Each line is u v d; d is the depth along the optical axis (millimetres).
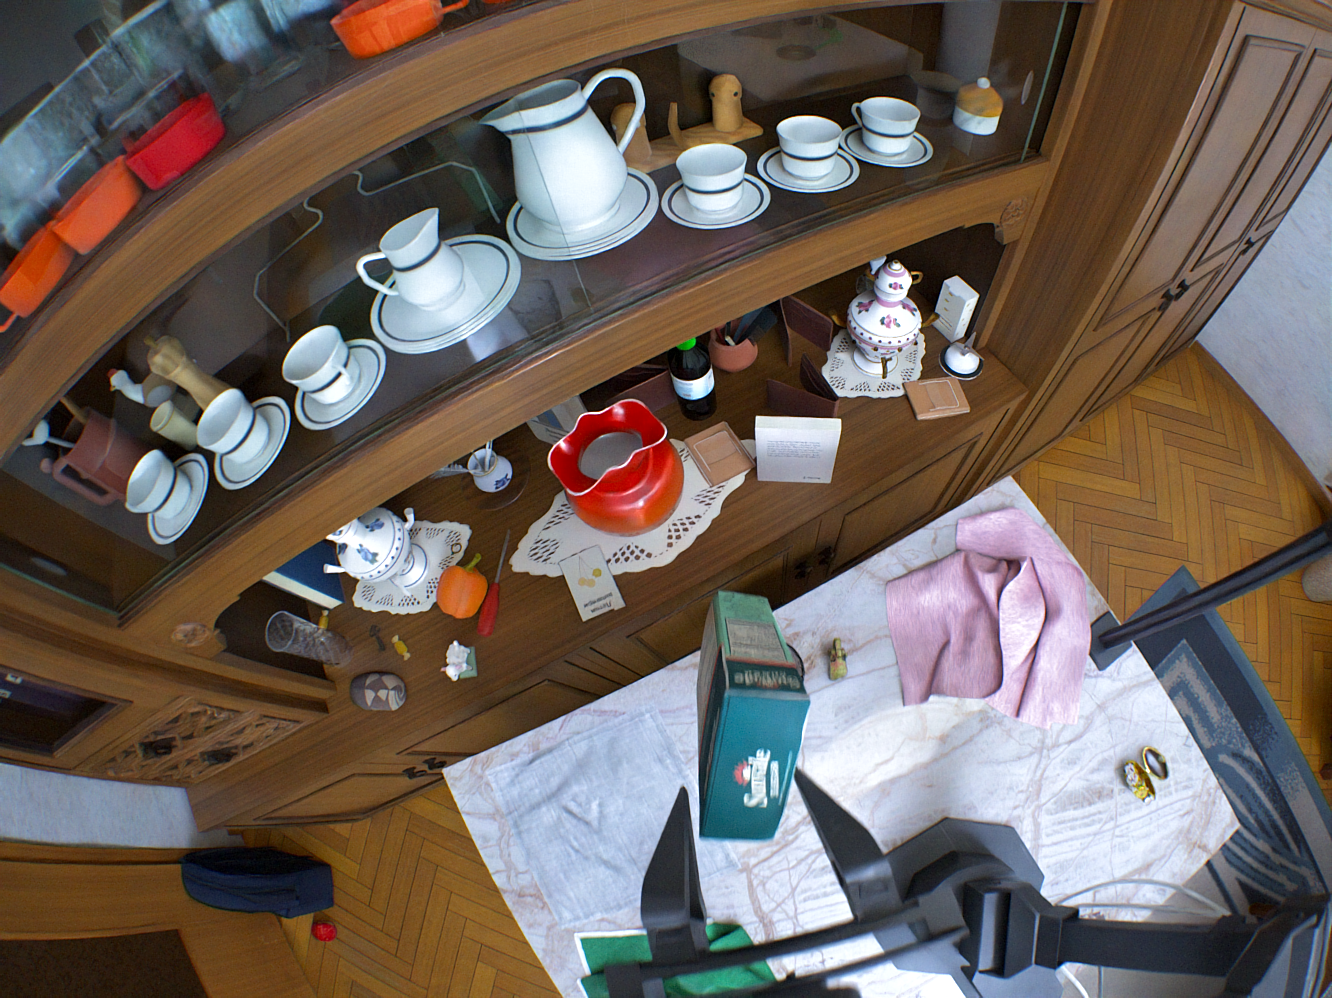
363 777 899
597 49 296
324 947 1081
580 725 655
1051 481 1582
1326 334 1176
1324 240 1026
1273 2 268
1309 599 1305
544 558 911
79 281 202
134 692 464
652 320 551
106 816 776
